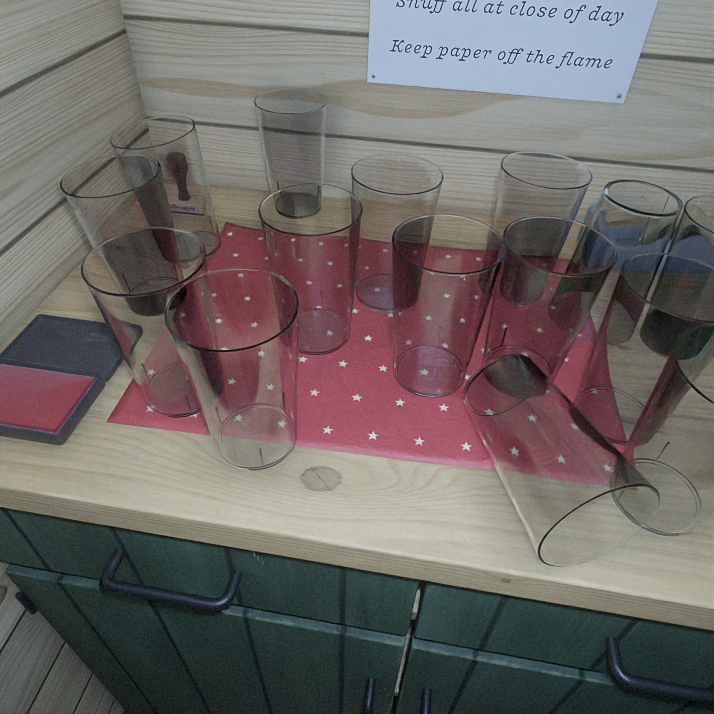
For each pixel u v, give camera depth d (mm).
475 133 690
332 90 683
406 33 626
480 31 612
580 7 583
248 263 649
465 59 633
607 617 432
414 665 567
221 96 711
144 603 575
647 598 374
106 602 591
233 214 734
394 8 611
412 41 630
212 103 719
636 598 377
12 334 546
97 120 643
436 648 537
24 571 581
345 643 558
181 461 441
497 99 659
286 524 403
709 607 370
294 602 511
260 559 463
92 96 629
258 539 409
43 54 545
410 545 394
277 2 629
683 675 479
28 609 628
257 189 791
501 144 694
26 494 421
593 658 486
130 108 707
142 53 691
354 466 443
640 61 609
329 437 463
